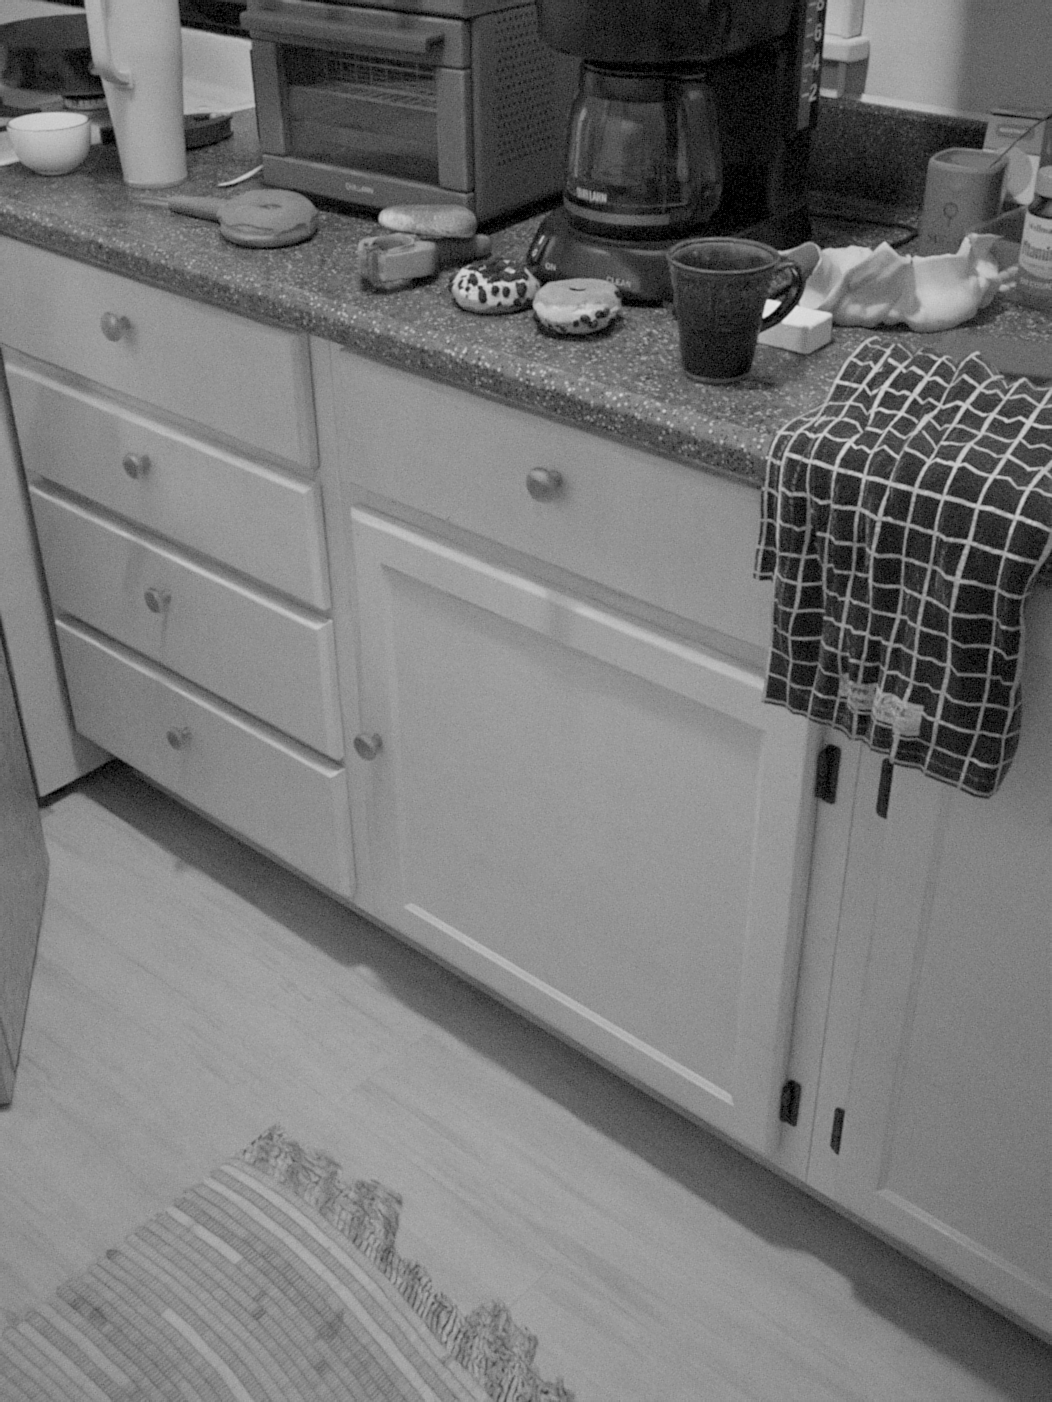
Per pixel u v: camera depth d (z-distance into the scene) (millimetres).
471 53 1543
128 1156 1799
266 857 2251
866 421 1168
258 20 1621
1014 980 1295
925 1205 1483
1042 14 1555
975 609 1093
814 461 1144
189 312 1664
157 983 2036
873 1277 1654
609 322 1395
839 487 1133
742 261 1305
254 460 1717
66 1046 1944
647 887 1562
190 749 2063
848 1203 1549
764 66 1475
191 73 2279
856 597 1162
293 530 1703
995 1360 1571
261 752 1944
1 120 2155
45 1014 1991
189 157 1936
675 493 1314
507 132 1617
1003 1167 1393
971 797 1247
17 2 2498
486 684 1599
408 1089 1880
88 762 2365
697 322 1272
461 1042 1943
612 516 1374
